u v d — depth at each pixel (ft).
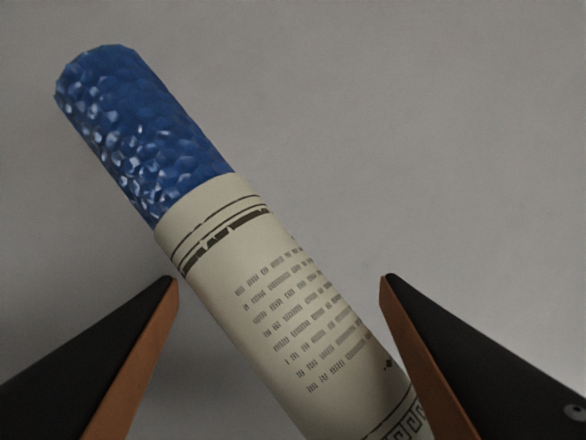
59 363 0.278
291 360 0.348
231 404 0.679
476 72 0.862
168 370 0.687
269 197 0.771
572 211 0.795
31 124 0.783
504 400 0.246
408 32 0.879
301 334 0.350
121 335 0.313
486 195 0.794
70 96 0.410
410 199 0.784
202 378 0.687
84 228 0.739
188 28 0.853
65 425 0.229
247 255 0.364
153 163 0.386
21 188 0.751
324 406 0.342
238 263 0.362
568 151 0.827
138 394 0.302
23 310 0.699
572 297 0.753
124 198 0.757
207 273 0.369
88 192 0.756
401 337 0.353
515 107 0.846
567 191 0.805
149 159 0.386
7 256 0.720
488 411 0.240
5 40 0.825
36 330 0.692
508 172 0.809
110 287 0.716
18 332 0.690
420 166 0.803
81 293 0.711
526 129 0.835
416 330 0.332
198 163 0.390
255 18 0.868
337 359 0.347
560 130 0.838
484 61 0.870
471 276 0.753
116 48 0.424
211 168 0.394
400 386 0.357
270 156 0.792
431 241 0.766
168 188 0.380
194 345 0.699
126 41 0.838
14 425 0.225
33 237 0.730
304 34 0.864
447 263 0.757
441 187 0.794
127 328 0.323
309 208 0.770
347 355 0.350
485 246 0.769
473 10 0.901
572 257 0.772
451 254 0.762
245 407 0.679
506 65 0.870
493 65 0.869
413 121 0.826
